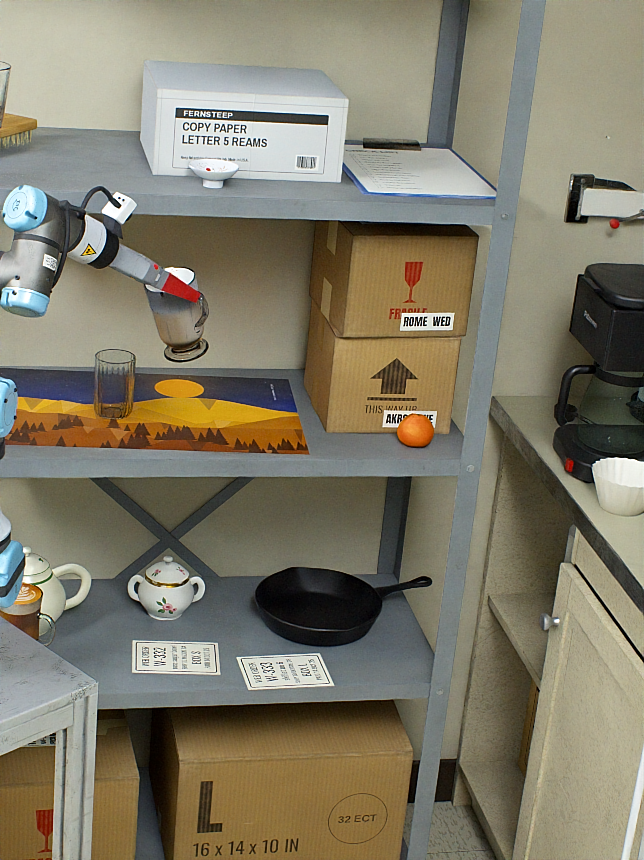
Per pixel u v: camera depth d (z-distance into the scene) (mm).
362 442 2697
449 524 3190
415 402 2725
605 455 2765
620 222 3009
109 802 2851
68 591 3013
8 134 2537
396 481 3115
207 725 2909
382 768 2904
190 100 2459
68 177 2436
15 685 2212
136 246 2841
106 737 2942
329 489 3106
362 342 2666
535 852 2905
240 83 2535
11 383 2061
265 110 2486
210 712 2944
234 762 2835
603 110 2915
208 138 2487
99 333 2891
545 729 2838
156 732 3122
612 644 2555
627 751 2514
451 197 2527
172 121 2466
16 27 2655
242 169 2515
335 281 2671
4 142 2544
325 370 2720
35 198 2163
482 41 2821
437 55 2802
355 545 3166
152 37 2705
